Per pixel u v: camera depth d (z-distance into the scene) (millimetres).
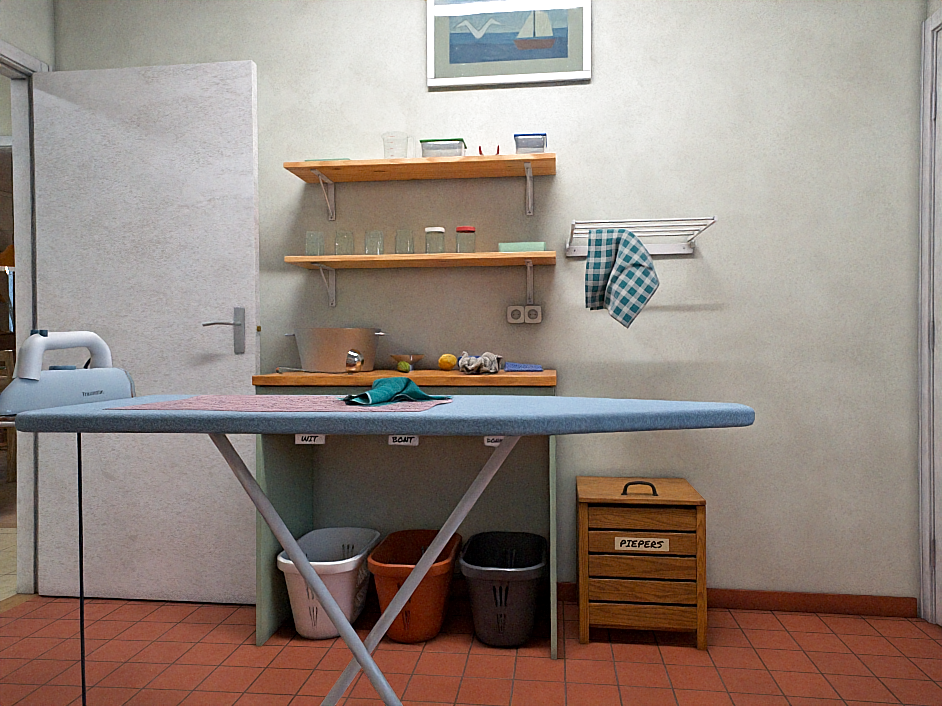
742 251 2562
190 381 2639
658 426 1013
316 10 2741
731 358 2569
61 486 2724
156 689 1998
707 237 2576
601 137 2617
